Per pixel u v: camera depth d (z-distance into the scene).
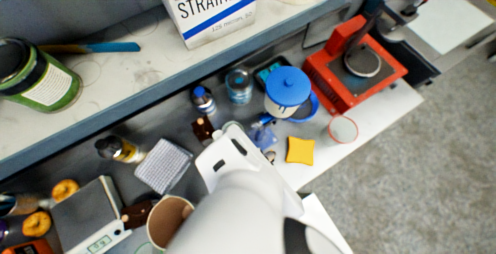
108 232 0.631
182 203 0.645
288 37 0.846
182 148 0.754
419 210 1.505
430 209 1.508
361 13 1.012
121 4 0.405
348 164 1.630
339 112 0.816
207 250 0.106
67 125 0.344
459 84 1.894
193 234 0.119
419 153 1.660
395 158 1.646
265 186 0.198
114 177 0.736
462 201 1.527
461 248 1.416
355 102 0.748
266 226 0.141
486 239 1.435
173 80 0.371
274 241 0.137
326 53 0.829
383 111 0.826
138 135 0.793
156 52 0.399
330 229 0.780
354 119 0.814
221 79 0.832
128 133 0.787
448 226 1.466
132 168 0.747
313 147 0.773
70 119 0.348
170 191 0.718
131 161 0.753
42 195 0.690
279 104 0.406
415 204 1.520
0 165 0.313
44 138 0.324
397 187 1.565
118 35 0.415
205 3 0.324
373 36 1.017
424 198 1.535
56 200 0.686
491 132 1.723
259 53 0.825
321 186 1.570
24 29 0.353
